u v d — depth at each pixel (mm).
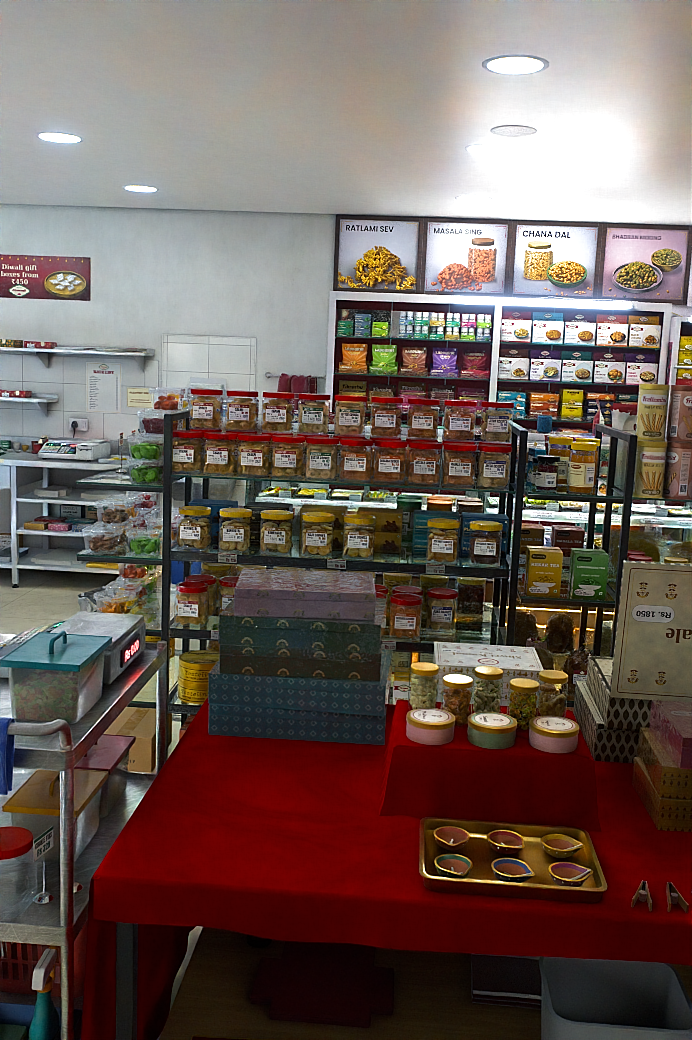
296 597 2374
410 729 2056
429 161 5060
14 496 6820
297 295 7102
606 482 3761
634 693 2283
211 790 2111
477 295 6986
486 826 1947
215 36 3223
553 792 2002
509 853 1867
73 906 1945
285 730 2408
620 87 3610
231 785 2140
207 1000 2320
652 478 3283
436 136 4502
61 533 6837
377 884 1759
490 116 4104
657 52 3201
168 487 3403
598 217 6663
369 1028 2246
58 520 7056
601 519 5396
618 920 1682
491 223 6906
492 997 2342
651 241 6860
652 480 3284
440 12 2919
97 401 7316
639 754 2208
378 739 2398
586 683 2628
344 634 2363
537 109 3963
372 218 6959
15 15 3100
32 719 2094
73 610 6385
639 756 2207
